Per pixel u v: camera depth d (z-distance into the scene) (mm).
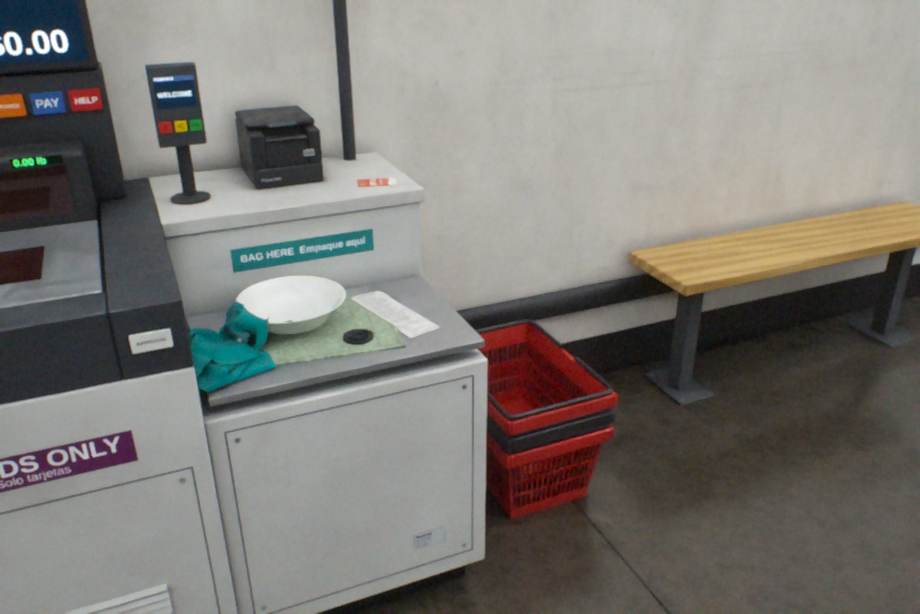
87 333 1162
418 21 1897
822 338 2840
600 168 2286
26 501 1230
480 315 2295
